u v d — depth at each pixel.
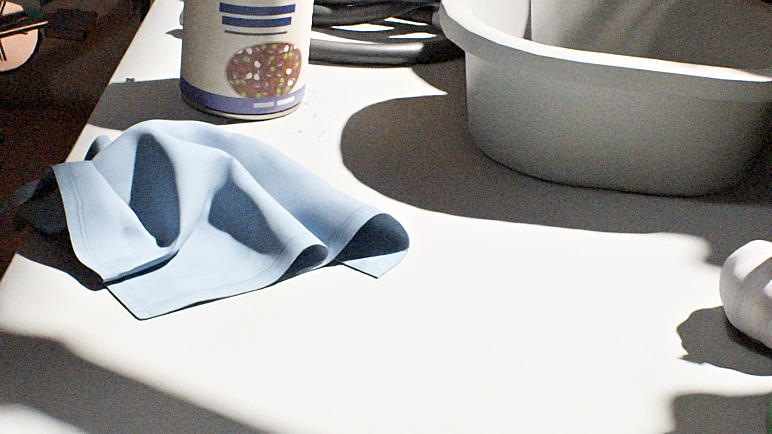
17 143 2.783
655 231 0.786
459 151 0.854
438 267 0.726
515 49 0.773
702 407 0.635
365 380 0.628
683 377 0.656
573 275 0.732
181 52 0.871
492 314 0.690
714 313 0.712
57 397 0.592
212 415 0.593
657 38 0.915
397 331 0.667
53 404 0.587
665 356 0.671
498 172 0.833
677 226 0.794
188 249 0.713
